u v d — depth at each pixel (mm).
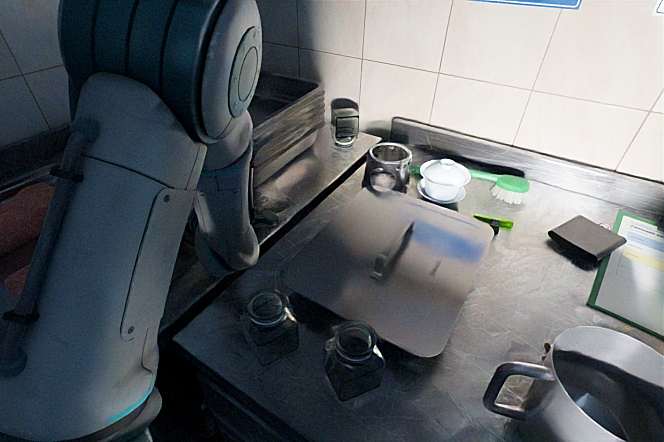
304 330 551
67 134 977
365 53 987
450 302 539
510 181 791
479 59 841
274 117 765
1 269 643
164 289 230
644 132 744
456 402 466
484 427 443
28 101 921
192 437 1041
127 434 218
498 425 445
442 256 615
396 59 949
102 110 180
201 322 562
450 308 531
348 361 434
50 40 916
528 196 818
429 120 987
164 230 205
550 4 718
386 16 905
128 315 196
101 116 180
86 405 186
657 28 658
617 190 781
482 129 921
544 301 591
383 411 458
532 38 765
